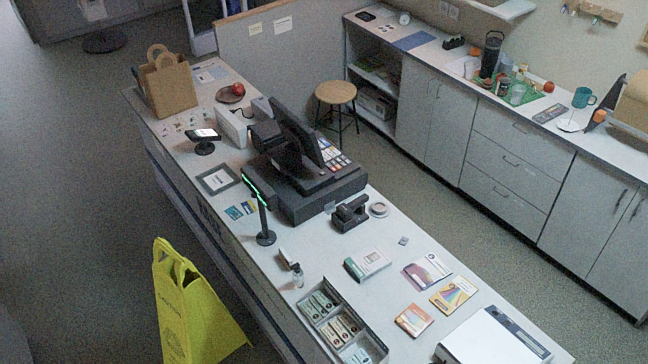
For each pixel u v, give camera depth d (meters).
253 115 2.760
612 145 2.498
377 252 2.012
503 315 1.765
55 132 4.237
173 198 3.321
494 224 3.316
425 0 3.499
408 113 3.551
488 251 3.152
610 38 2.564
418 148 3.629
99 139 4.146
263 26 3.342
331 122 4.188
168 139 2.657
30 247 3.306
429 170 3.715
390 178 3.678
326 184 2.184
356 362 1.686
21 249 3.296
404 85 3.455
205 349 2.398
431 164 3.582
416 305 1.841
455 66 3.104
